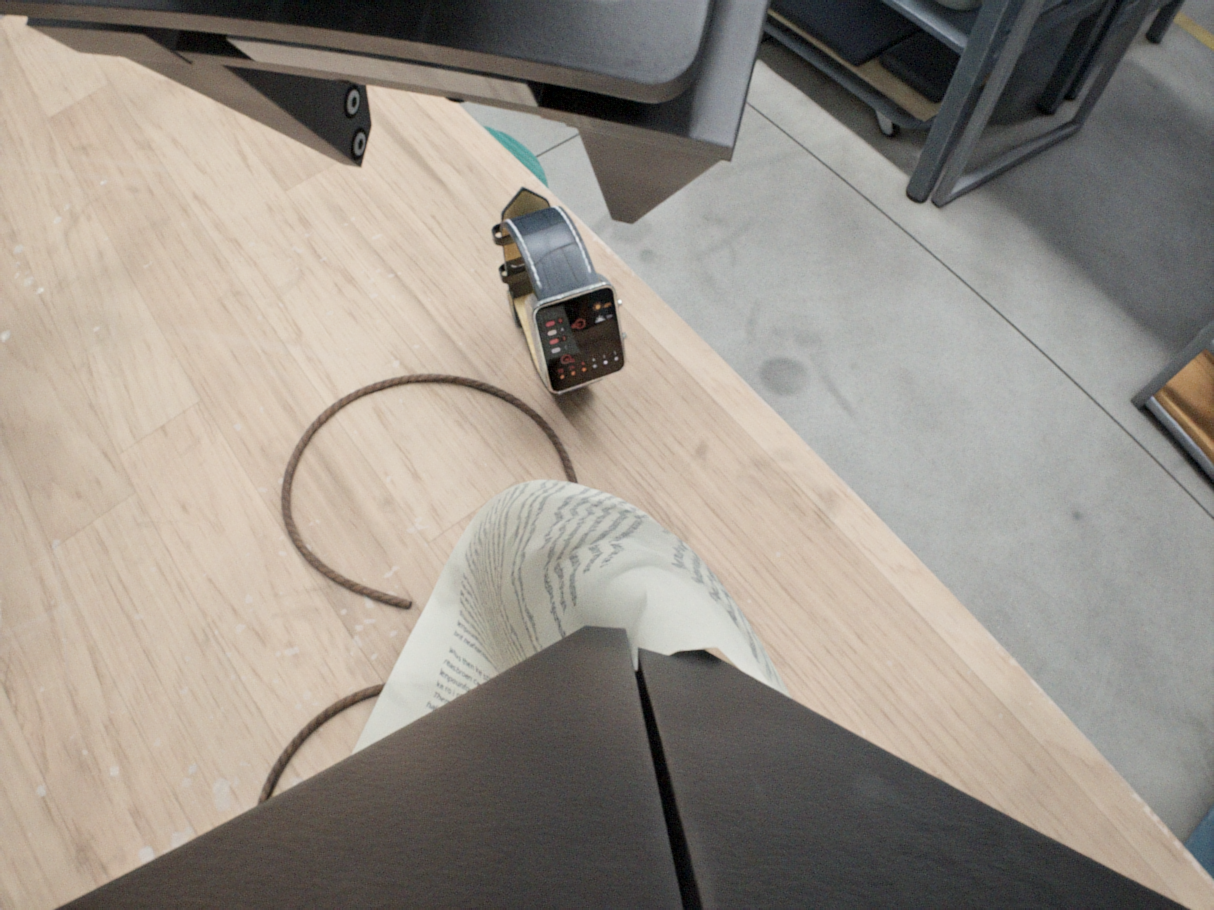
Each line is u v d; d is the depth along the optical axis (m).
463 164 0.425
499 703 0.061
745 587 0.329
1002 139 1.721
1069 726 0.305
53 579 0.321
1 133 0.441
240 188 0.417
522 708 0.061
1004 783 0.296
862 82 1.783
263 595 0.322
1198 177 1.711
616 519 0.191
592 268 0.305
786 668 0.315
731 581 0.330
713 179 1.630
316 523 0.336
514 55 0.084
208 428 0.354
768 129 1.701
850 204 1.613
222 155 0.428
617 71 0.084
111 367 0.367
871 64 1.674
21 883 0.267
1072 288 1.541
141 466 0.345
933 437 1.386
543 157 1.647
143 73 0.461
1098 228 1.617
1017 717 0.307
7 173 0.425
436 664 0.305
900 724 0.306
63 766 0.288
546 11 0.084
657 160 0.136
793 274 1.529
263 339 0.375
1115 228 1.620
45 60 0.471
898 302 1.509
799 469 0.352
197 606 0.319
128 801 0.284
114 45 0.117
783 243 1.562
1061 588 1.271
